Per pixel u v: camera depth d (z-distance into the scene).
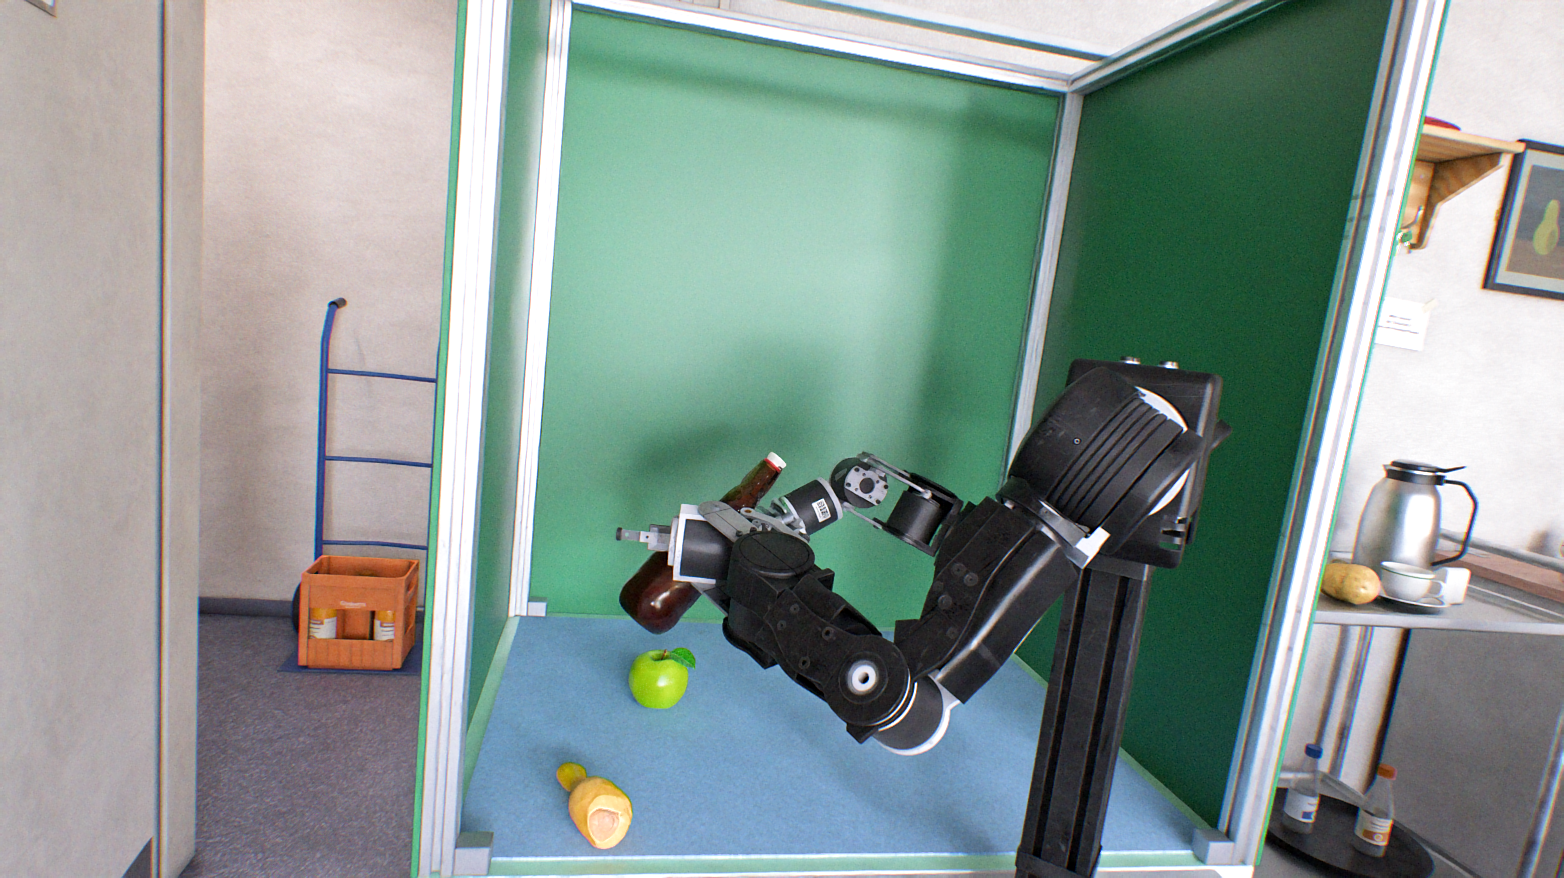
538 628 1.358
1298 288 0.941
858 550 1.524
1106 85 1.355
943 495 0.990
